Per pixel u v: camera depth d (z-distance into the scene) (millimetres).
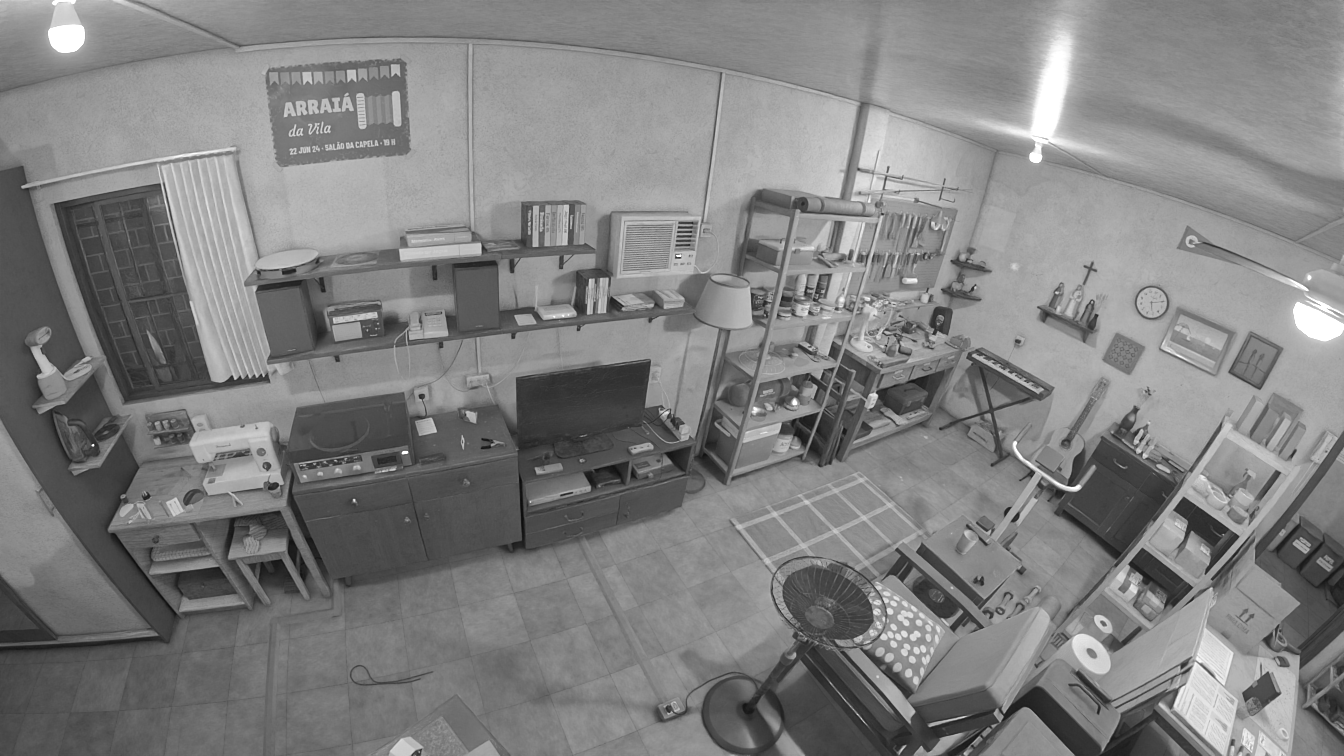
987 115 1727
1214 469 1894
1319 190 514
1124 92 709
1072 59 667
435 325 2014
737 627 2206
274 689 1681
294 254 1708
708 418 3286
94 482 1496
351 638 1993
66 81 1081
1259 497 1106
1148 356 2348
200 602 1919
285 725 1553
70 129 1167
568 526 2568
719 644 2120
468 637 2090
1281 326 1435
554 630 2167
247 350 1828
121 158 1314
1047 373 3152
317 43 1438
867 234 3022
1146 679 1045
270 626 1960
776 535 2772
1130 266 2399
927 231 3292
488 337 2350
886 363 2981
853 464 3412
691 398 3130
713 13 1087
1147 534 1494
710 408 3247
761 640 2134
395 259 1809
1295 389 1366
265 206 1656
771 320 2556
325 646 1929
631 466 2574
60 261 1350
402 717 1693
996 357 3467
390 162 1781
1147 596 1494
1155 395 2314
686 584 2449
